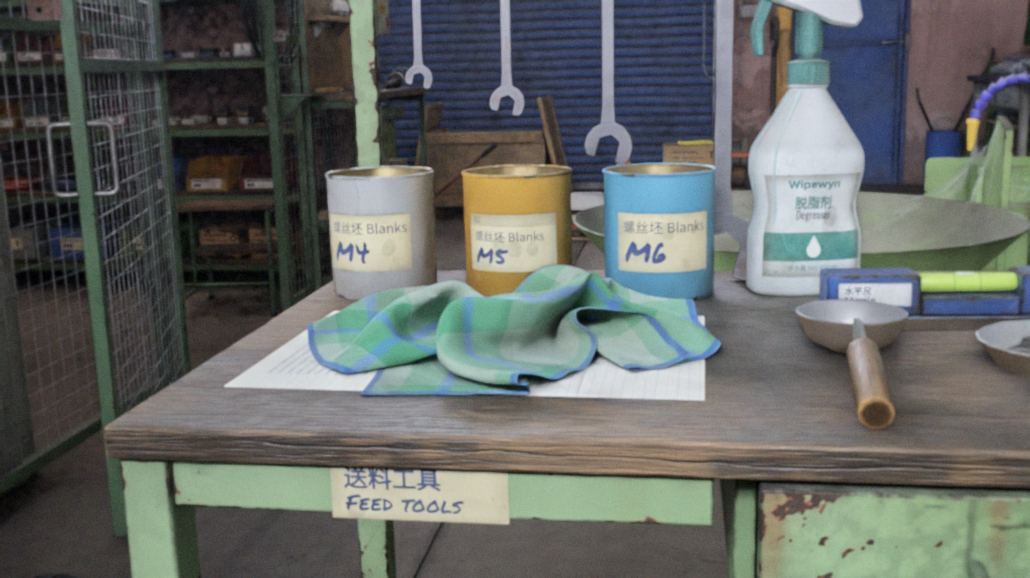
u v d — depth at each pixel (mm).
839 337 692
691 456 556
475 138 6933
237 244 4754
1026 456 530
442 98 8613
